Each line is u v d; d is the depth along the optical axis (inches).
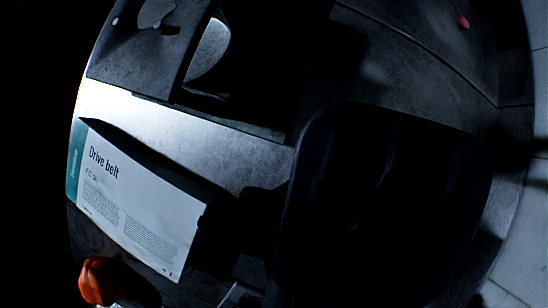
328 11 2.28
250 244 4.37
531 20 4.47
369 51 8.21
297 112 8.35
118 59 4.00
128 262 8.74
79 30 37.77
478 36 8.19
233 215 8.63
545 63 4.23
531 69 5.35
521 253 4.68
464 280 7.55
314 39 3.12
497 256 6.10
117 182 6.74
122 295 8.08
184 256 7.05
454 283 8.18
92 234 8.55
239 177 8.50
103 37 3.90
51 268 42.99
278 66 5.01
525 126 6.09
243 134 8.37
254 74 6.46
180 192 6.84
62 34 34.51
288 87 6.81
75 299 46.16
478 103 8.55
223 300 8.59
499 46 8.00
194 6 3.97
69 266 44.57
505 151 7.56
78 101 7.89
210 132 8.32
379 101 8.40
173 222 6.93
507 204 6.59
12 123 11.84
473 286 6.68
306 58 4.02
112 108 8.05
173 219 6.92
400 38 8.17
